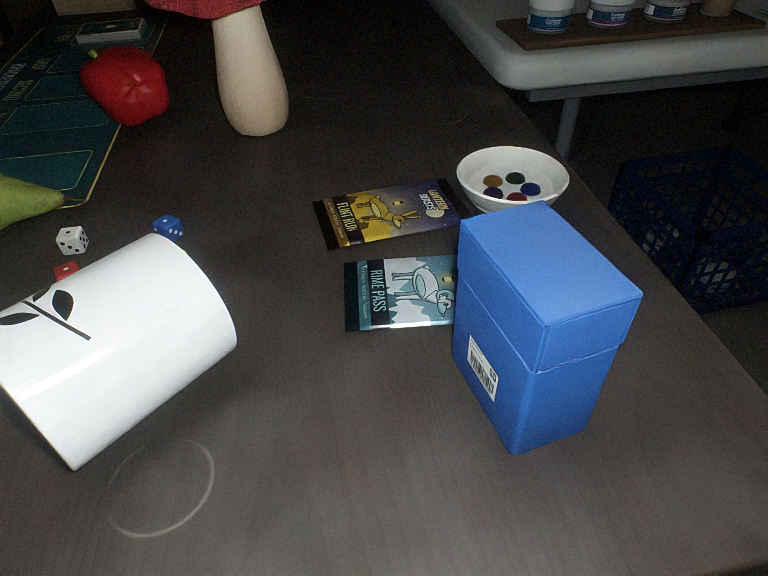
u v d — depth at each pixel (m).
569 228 0.243
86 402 0.231
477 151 0.455
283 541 0.238
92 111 0.589
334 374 0.308
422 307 0.341
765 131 2.085
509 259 0.228
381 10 0.857
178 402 0.296
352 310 0.343
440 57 0.691
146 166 0.495
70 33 0.803
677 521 0.241
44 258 0.396
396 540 0.238
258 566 0.231
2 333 0.226
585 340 0.217
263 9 0.877
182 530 0.243
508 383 0.245
